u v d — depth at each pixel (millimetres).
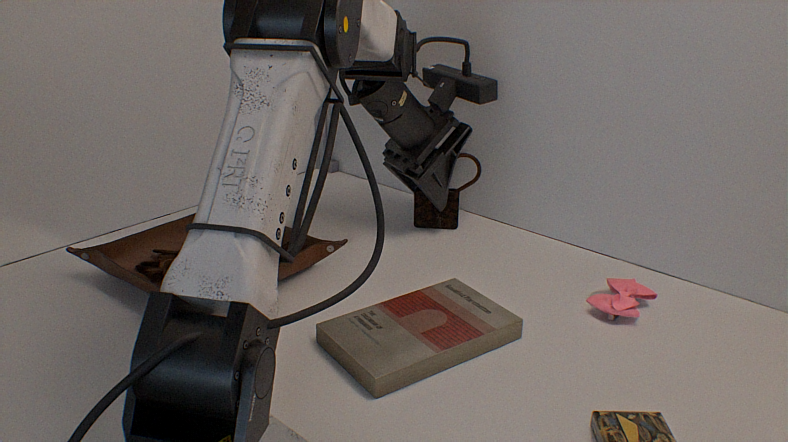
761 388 595
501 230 922
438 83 870
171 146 951
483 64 894
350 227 932
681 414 563
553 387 598
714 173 727
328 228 929
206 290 407
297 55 465
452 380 608
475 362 634
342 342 625
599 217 840
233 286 405
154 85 906
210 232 422
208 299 406
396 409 570
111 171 894
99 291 762
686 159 744
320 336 654
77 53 820
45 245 855
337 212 984
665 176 766
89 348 655
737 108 692
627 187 802
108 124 874
